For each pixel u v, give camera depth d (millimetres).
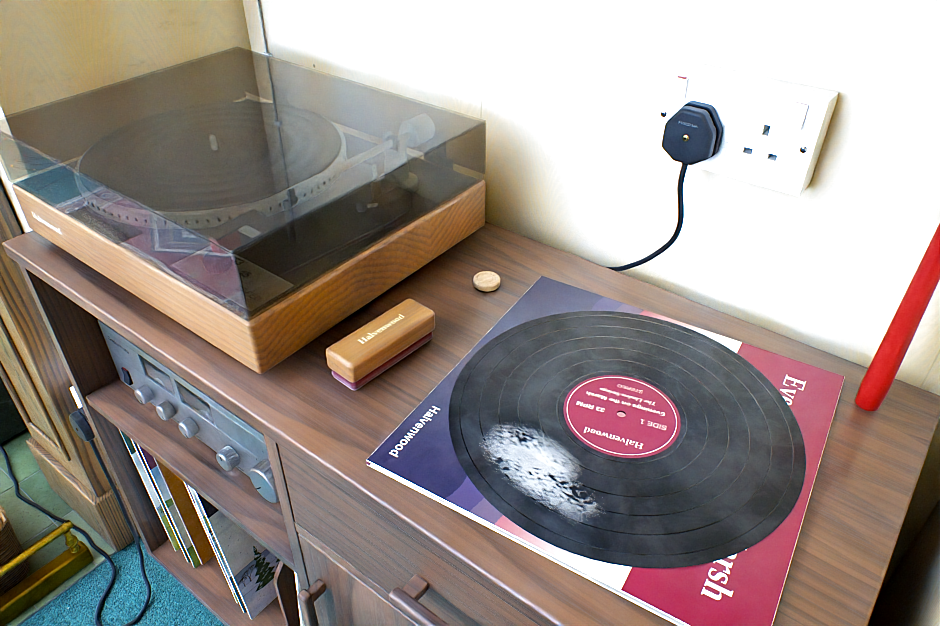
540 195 864
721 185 714
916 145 591
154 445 940
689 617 474
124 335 743
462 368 671
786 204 683
